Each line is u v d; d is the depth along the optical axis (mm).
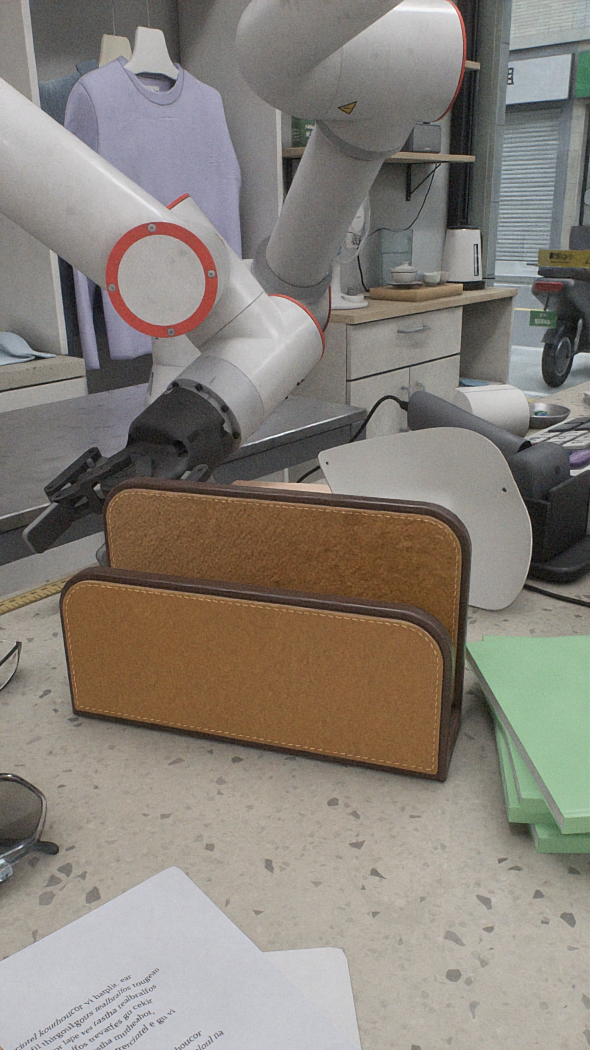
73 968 360
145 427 662
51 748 509
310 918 385
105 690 522
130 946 371
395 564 497
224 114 2045
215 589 474
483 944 370
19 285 1904
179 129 1962
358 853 423
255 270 1178
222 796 465
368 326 2530
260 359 708
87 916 387
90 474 663
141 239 584
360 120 892
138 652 503
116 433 1130
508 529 674
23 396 1734
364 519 494
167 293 597
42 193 580
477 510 689
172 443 656
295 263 1124
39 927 382
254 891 400
